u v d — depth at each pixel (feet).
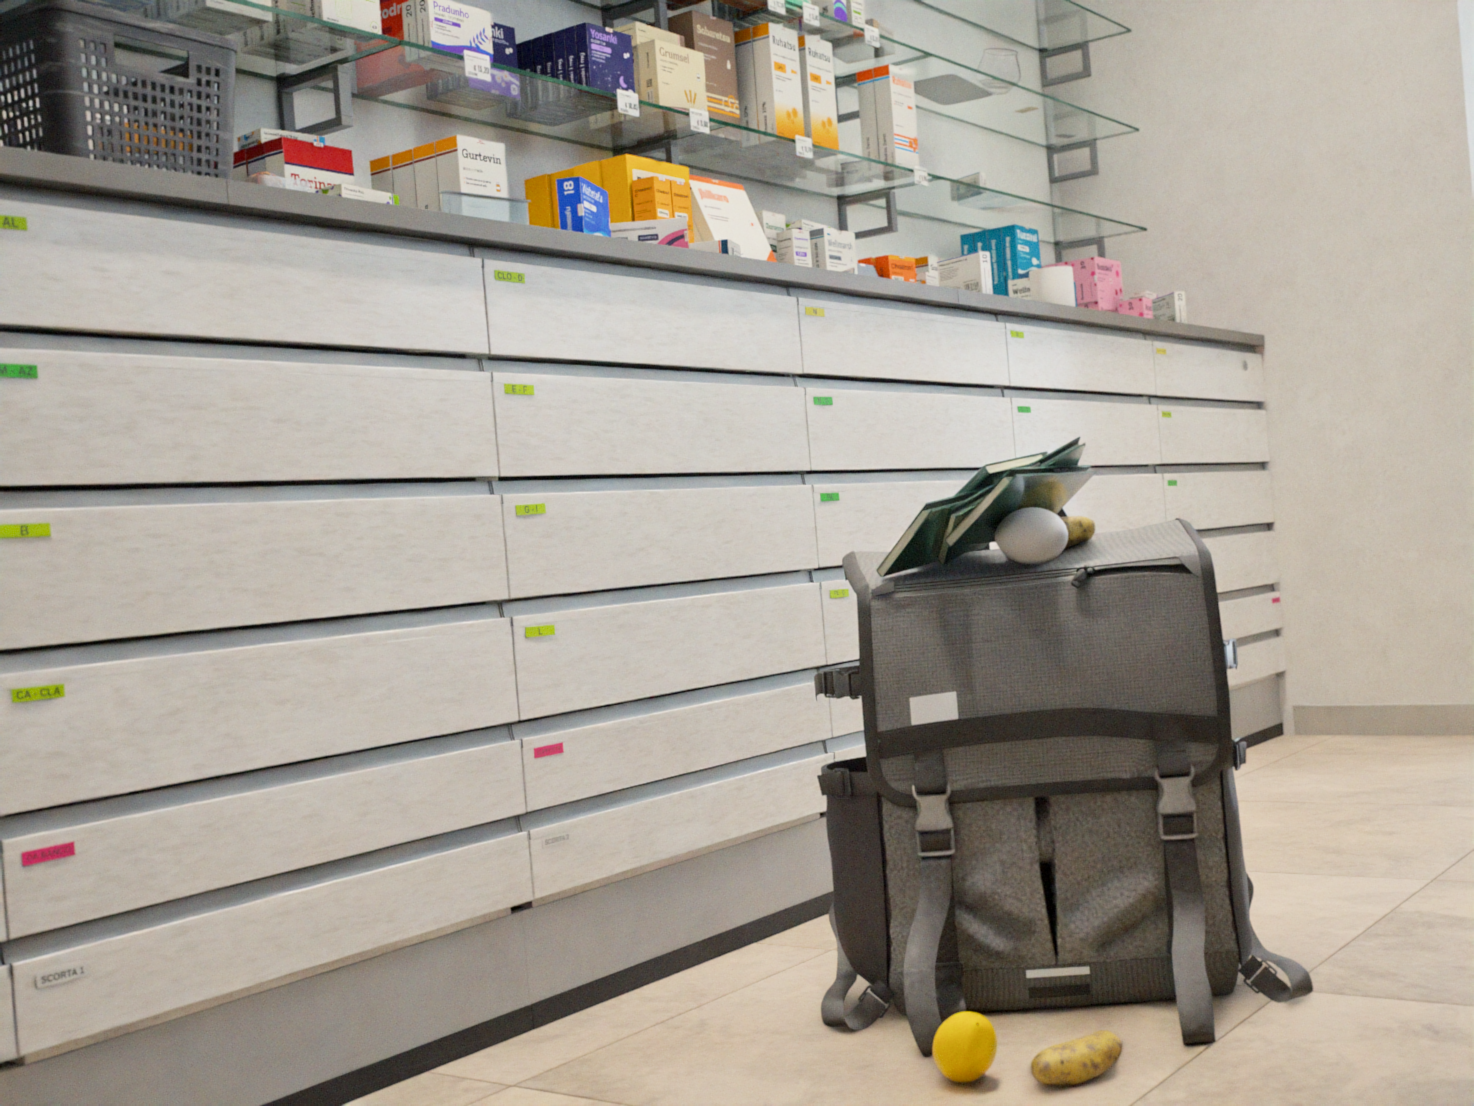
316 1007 5.723
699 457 7.460
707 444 7.511
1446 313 12.363
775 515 7.889
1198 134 13.373
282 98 7.687
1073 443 6.276
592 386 6.926
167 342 5.403
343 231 6.004
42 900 4.891
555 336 6.767
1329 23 12.742
